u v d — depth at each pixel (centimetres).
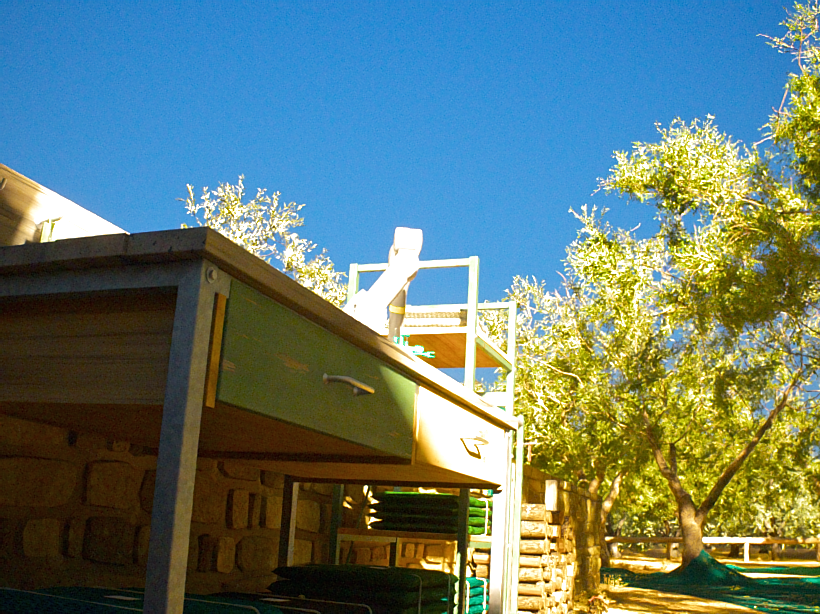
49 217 169.8
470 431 212.1
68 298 115.9
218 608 128.8
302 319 130.4
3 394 117.9
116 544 198.8
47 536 177.6
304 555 288.6
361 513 323.4
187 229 104.8
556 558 491.9
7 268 115.6
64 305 118.0
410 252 222.7
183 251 104.3
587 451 1561.1
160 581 96.1
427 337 313.7
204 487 235.1
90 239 109.6
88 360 113.9
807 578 1148.3
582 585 833.4
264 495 270.2
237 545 253.0
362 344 149.6
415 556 393.5
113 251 107.6
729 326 797.4
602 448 1584.3
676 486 1193.2
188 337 103.6
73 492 188.8
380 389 158.5
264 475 268.7
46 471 178.7
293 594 191.9
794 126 643.8
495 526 240.8
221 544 241.9
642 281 699.1
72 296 114.7
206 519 235.7
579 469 1644.0
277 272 119.8
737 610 641.0
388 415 161.7
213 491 239.3
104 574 194.9
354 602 182.6
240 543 253.7
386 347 157.0
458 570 281.3
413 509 303.8
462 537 283.9
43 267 114.2
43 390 115.4
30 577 172.4
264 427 137.8
